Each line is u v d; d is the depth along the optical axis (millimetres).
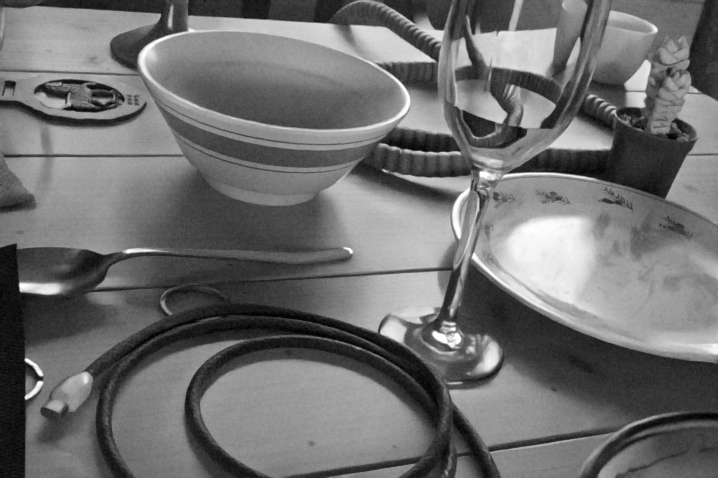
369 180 589
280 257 480
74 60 674
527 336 466
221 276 462
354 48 817
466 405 409
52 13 752
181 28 702
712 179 700
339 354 422
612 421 418
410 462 372
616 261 538
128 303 428
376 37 857
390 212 556
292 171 502
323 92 594
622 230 575
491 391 421
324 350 421
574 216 580
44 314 410
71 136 566
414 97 737
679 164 622
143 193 521
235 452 357
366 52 813
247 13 1212
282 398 390
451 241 538
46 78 627
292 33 822
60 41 701
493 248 518
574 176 605
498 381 428
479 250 500
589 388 437
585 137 729
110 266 428
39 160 532
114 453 337
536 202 580
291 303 453
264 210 530
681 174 698
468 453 383
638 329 476
